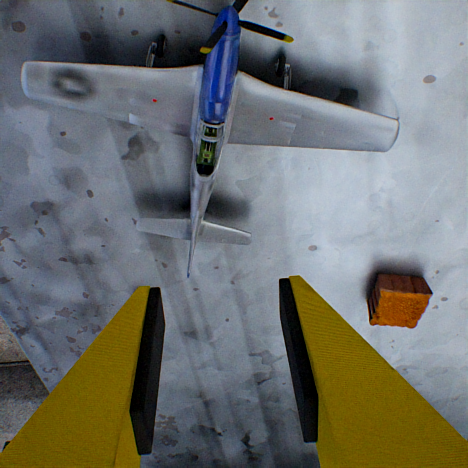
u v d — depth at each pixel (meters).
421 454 0.065
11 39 0.232
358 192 0.279
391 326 0.319
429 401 0.391
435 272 0.312
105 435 0.071
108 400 0.077
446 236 0.296
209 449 0.437
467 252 0.302
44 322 0.346
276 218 0.290
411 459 0.064
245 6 0.222
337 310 0.333
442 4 0.220
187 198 0.283
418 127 0.255
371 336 0.348
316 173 0.272
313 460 0.445
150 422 0.082
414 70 0.238
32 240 0.303
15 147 0.266
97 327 0.348
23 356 1.616
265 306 0.332
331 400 0.074
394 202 0.282
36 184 0.280
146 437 0.080
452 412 0.399
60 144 0.265
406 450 0.065
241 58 0.236
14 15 0.226
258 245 0.302
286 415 0.405
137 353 0.087
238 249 0.304
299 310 0.095
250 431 0.420
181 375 0.377
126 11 0.224
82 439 0.070
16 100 0.250
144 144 0.264
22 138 0.263
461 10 0.221
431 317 0.336
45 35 0.231
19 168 0.274
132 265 0.314
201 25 0.228
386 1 0.220
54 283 0.324
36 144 0.265
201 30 0.229
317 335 0.088
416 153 0.264
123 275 0.319
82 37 0.232
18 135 0.262
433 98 0.246
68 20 0.227
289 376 0.375
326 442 0.073
